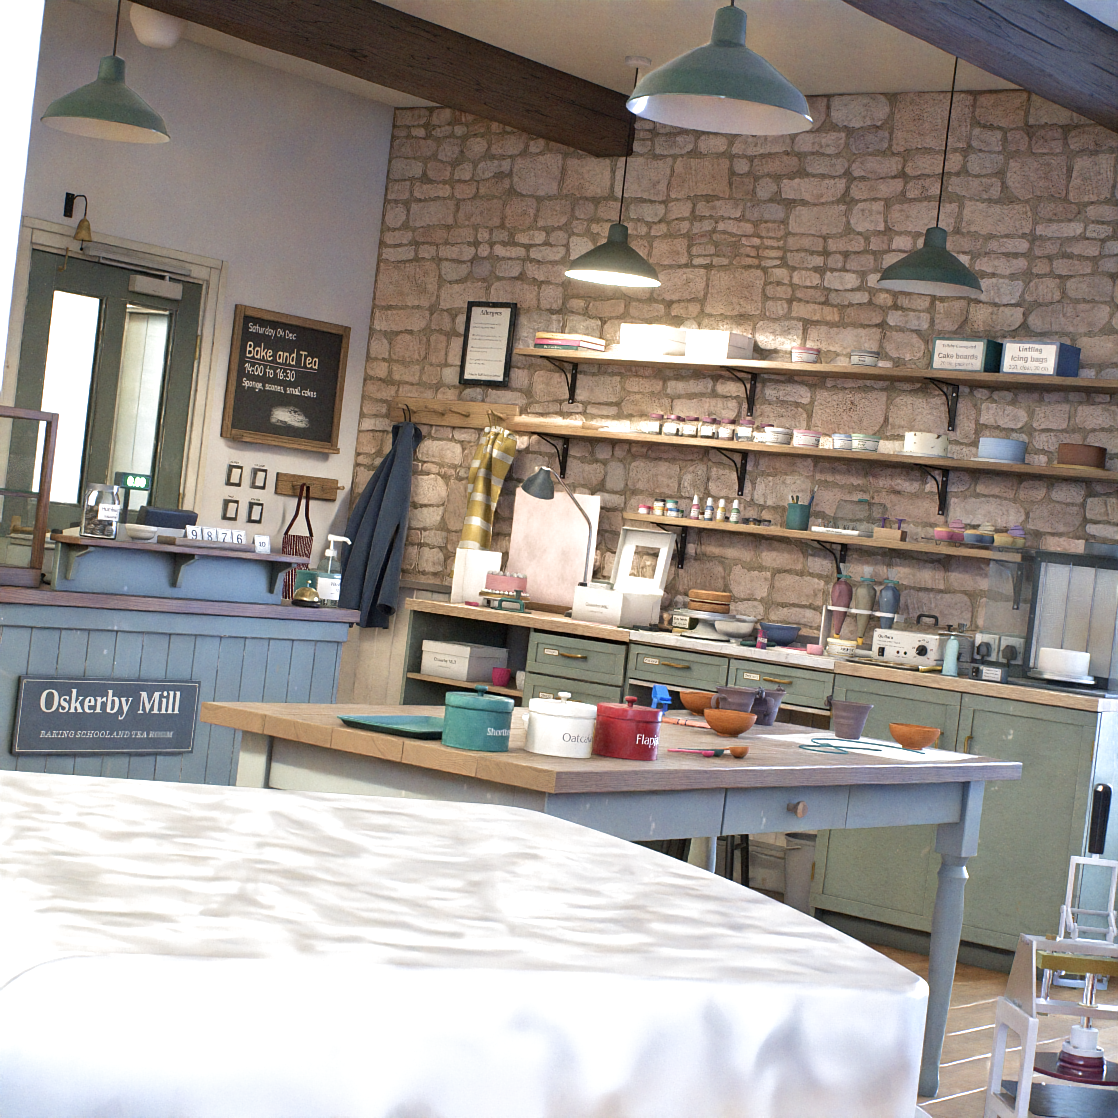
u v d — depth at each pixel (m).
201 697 6.368
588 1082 1.293
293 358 9.624
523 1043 1.278
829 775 4.784
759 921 1.549
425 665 8.842
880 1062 1.360
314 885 1.485
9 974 1.180
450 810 1.951
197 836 1.638
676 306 9.007
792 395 8.651
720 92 4.826
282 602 6.755
